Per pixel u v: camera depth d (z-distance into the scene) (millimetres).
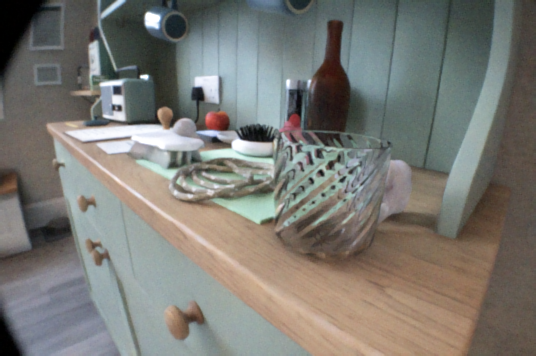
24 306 1144
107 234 528
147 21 646
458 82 431
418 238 235
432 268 191
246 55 747
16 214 1465
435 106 467
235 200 285
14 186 1426
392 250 213
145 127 804
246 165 413
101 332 1099
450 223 236
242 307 221
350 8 523
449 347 125
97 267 799
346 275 179
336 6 541
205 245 208
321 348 144
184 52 954
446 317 145
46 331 1041
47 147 1838
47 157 1854
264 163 421
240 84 789
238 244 209
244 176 351
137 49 1039
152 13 631
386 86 514
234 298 226
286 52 654
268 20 668
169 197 291
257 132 534
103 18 891
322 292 162
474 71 411
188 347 342
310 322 146
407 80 486
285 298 157
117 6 772
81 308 1212
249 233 226
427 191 367
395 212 259
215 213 260
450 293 165
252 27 709
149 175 363
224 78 832
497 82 263
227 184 330
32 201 1839
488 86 266
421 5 437
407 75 484
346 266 189
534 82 383
